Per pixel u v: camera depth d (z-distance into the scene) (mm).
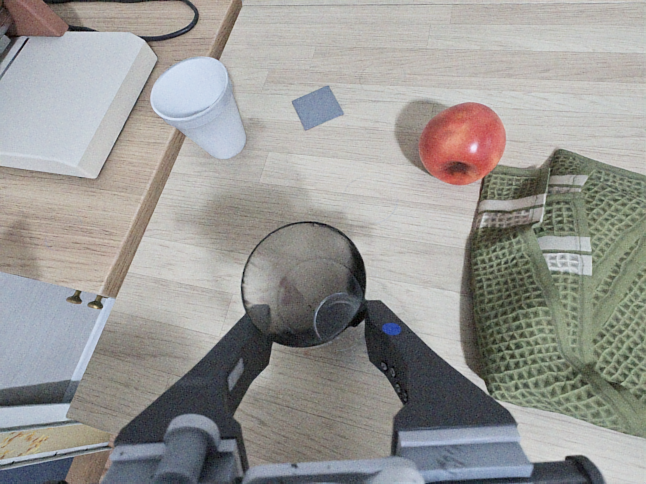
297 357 288
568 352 225
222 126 327
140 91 435
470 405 117
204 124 311
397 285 297
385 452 253
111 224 372
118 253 358
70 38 437
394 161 344
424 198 323
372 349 167
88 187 398
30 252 376
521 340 227
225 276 327
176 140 418
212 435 102
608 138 316
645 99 324
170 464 91
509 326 236
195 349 305
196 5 494
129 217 372
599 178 298
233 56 441
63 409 995
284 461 261
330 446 260
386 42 406
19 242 384
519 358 223
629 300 241
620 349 231
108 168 404
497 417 112
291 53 425
